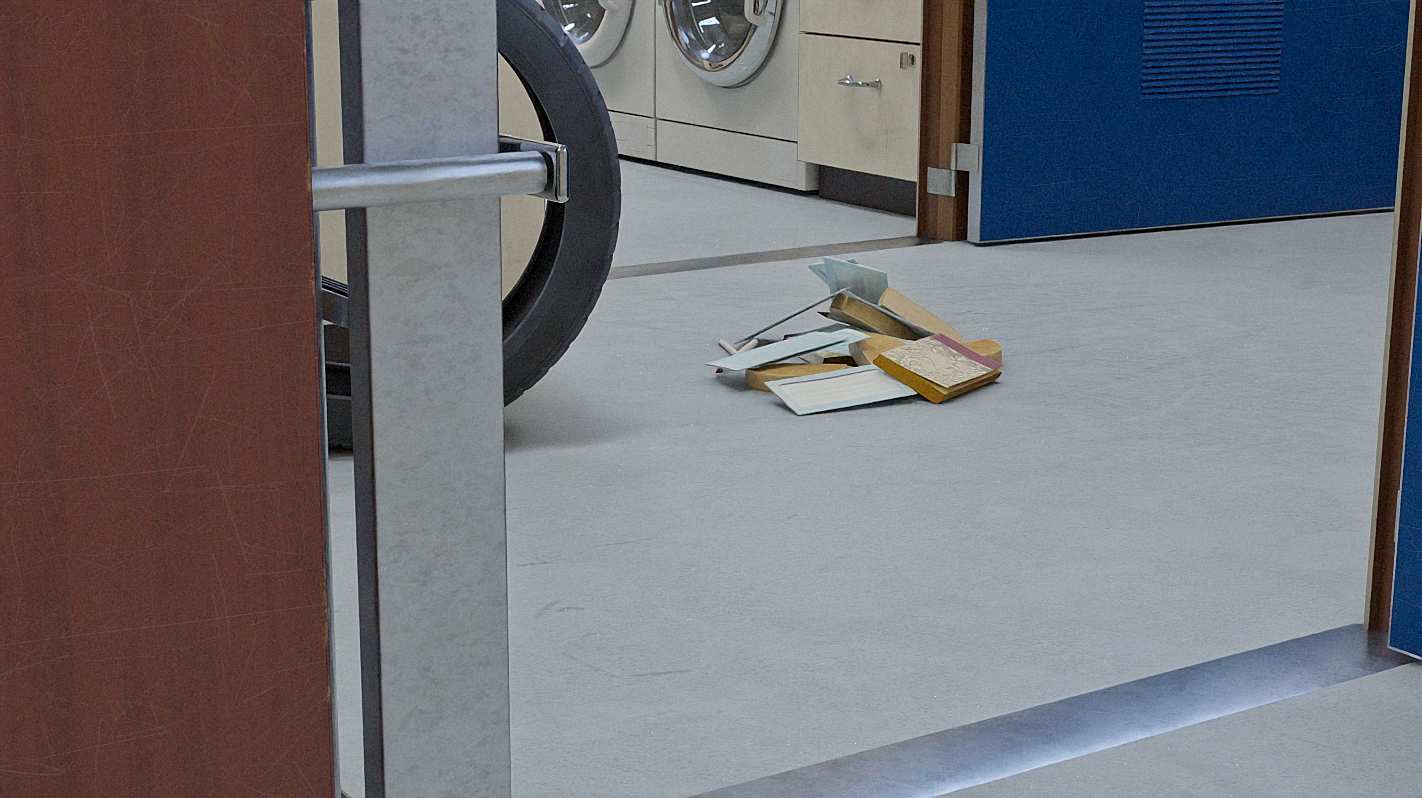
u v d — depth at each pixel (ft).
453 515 2.860
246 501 2.482
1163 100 13.933
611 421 9.167
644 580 7.094
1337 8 14.435
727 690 6.136
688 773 5.566
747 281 12.362
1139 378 9.994
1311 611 6.817
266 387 2.469
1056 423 9.161
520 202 10.129
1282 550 7.437
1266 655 6.400
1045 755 5.667
